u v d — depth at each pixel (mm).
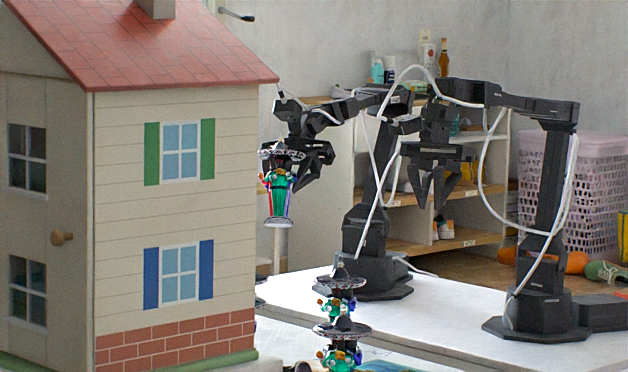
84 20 1729
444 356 2802
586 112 6921
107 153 1665
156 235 1727
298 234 6282
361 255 3229
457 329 2934
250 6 6053
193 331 1784
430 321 2996
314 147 2923
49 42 1655
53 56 1644
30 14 1692
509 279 6338
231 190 1799
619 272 6235
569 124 2878
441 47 6812
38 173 1898
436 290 3286
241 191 1810
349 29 6460
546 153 2917
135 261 1711
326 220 6153
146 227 1716
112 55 1685
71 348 1701
